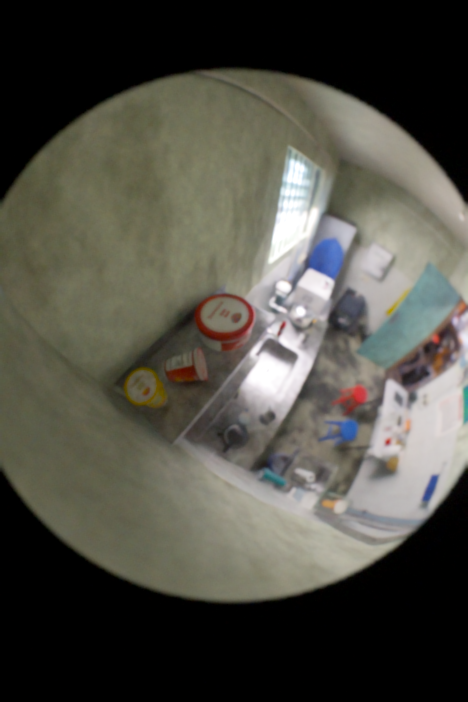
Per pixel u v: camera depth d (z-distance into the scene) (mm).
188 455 430
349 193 1324
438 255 826
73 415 134
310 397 2016
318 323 1626
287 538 138
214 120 151
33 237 83
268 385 1408
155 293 387
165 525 83
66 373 193
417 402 1056
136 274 309
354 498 972
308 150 478
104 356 330
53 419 90
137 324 385
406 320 1456
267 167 398
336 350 2462
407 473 564
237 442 807
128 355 404
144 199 217
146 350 462
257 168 372
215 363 488
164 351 504
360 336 2657
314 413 1884
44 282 139
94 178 113
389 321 1664
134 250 272
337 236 1515
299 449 1008
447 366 2005
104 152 87
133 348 410
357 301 2115
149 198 223
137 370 352
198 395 429
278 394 1192
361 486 1049
